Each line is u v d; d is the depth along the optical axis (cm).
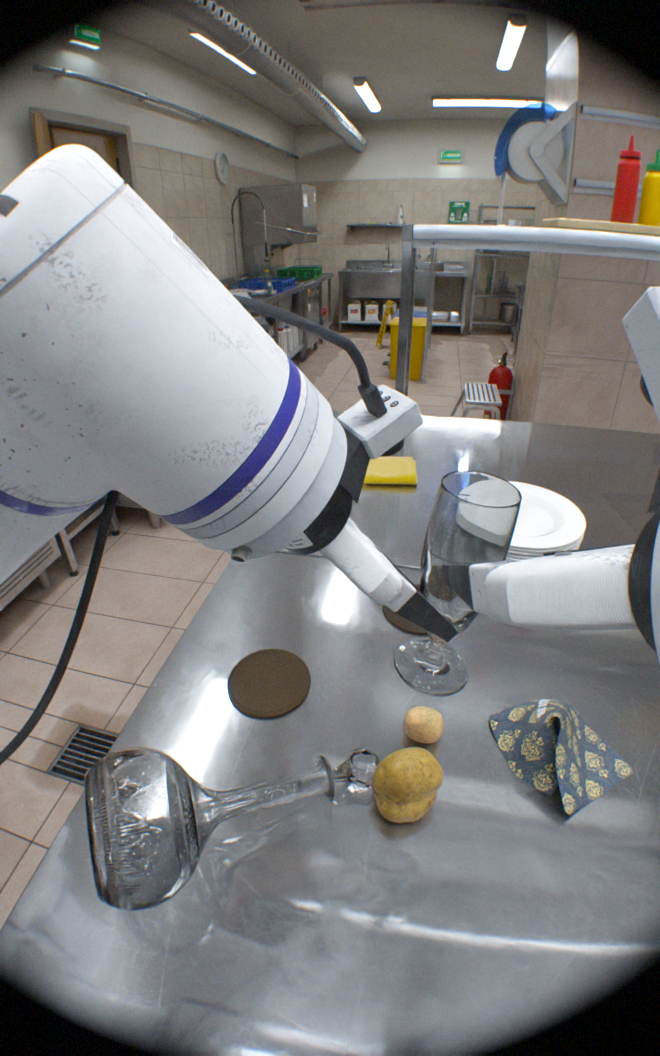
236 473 19.5
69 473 18.8
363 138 604.3
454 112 575.2
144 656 189.2
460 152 626.8
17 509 19.8
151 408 16.8
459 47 342.2
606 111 173.4
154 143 353.3
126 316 15.2
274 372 19.8
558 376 239.3
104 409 16.3
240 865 47.6
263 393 19.2
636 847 46.4
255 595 84.7
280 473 20.4
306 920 43.0
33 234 13.0
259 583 87.6
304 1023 35.3
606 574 13.5
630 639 72.6
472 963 38.9
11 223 12.6
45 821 132.2
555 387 242.4
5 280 13.1
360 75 430.3
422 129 628.0
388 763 50.7
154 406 16.8
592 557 14.2
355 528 27.4
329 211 714.0
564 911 42.0
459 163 640.4
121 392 16.1
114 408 16.4
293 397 20.6
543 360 237.7
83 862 47.3
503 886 44.7
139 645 194.3
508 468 125.2
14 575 195.8
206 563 241.1
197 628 78.1
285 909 43.9
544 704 57.3
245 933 42.0
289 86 339.2
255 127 533.5
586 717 61.3
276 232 526.0
